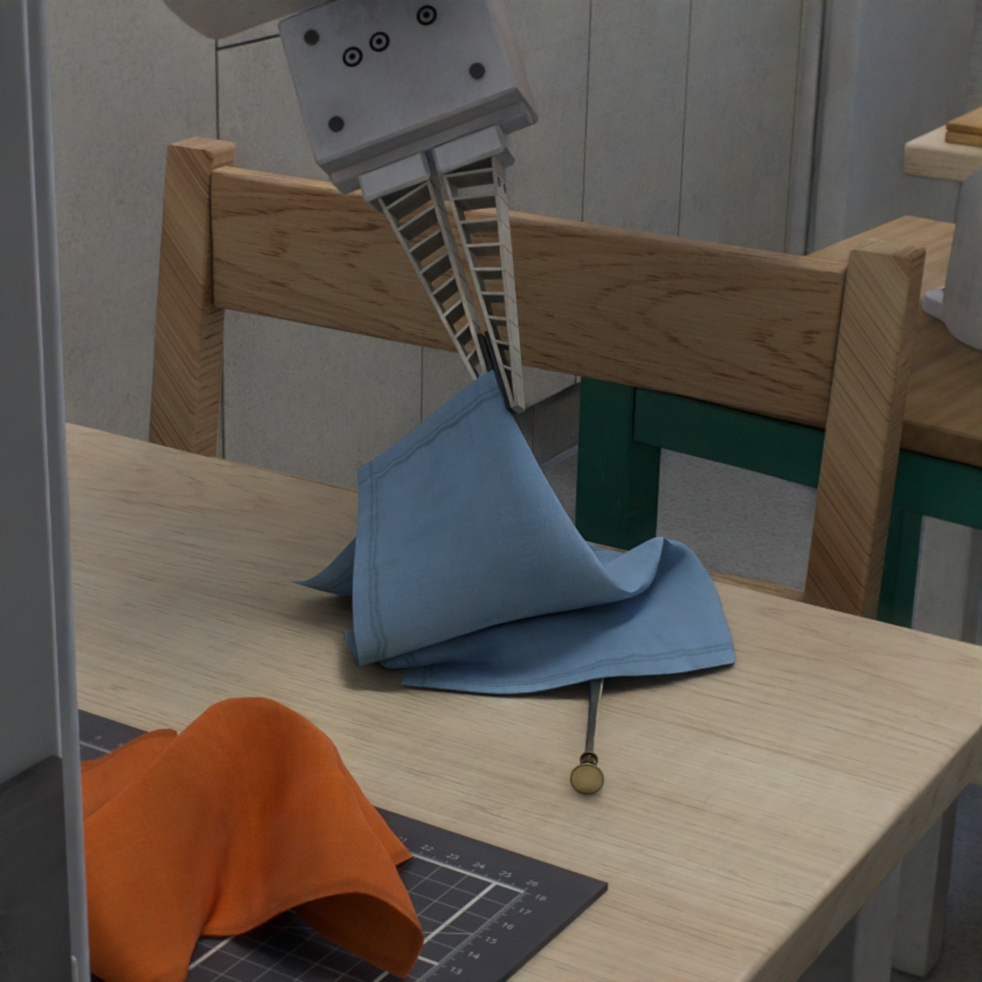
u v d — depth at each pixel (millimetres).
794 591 1156
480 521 854
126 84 2170
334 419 2606
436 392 2792
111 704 844
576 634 879
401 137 877
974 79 4048
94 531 1003
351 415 2635
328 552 987
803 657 897
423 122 871
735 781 799
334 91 883
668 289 1151
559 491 3151
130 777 736
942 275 1424
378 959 677
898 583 1621
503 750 817
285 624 915
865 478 1115
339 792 690
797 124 3593
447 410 870
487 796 784
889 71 3678
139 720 832
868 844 762
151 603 931
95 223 2173
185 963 662
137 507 1031
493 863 736
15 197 159
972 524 1154
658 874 738
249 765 714
